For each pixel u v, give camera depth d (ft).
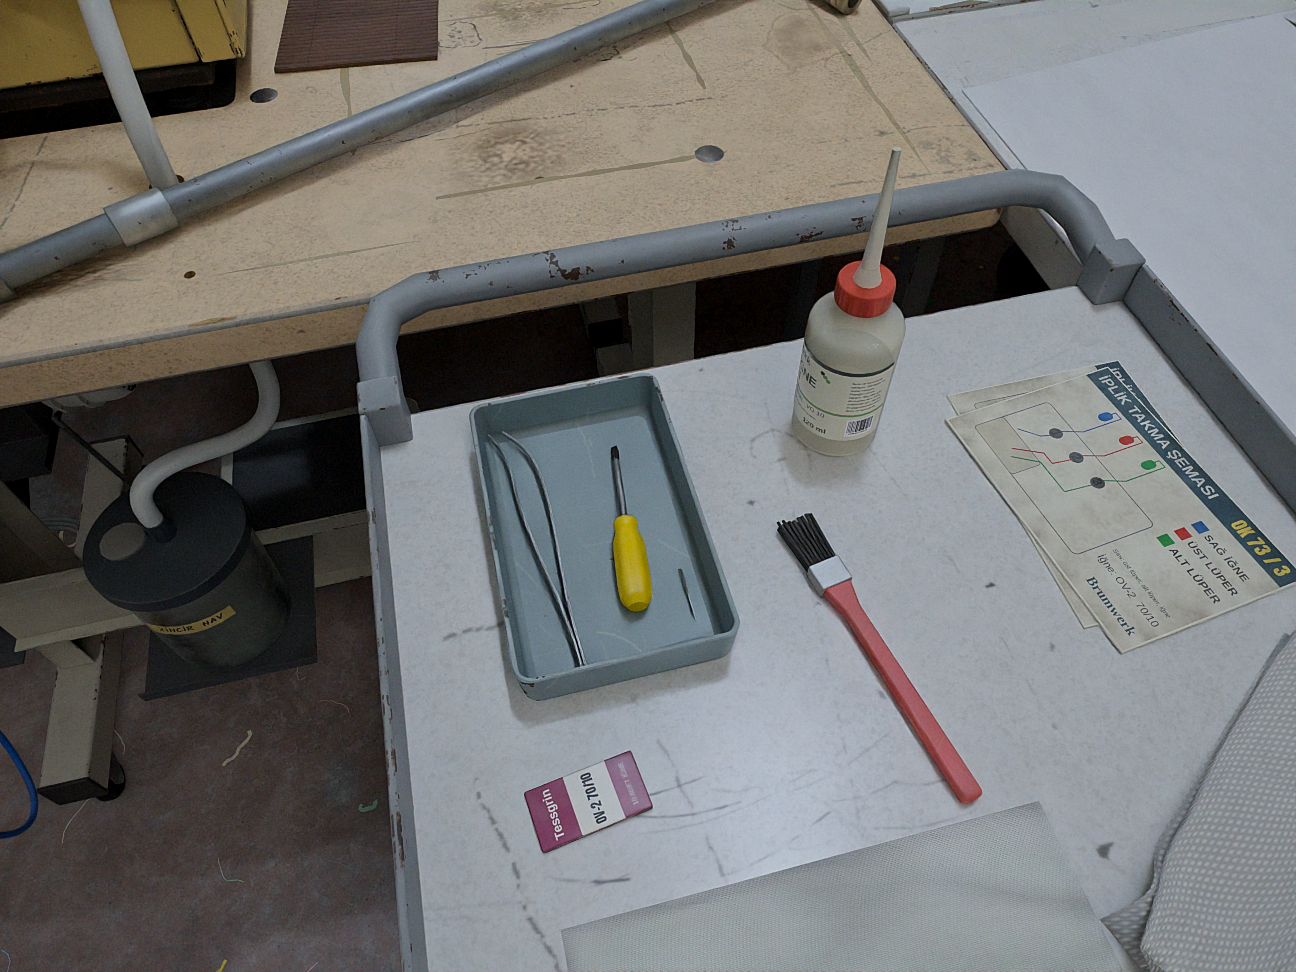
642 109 2.297
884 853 1.192
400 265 1.965
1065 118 2.295
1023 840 1.199
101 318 1.885
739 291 5.661
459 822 1.228
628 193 2.097
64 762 3.559
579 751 1.282
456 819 1.231
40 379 1.872
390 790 1.164
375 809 3.832
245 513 2.778
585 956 1.128
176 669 3.051
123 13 2.161
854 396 1.445
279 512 4.279
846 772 1.258
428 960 1.130
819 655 1.362
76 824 3.820
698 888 1.173
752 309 5.565
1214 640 1.364
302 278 1.946
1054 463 1.553
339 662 4.232
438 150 2.210
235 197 2.064
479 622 1.405
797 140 2.206
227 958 3.510
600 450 1.587
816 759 1.269
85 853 3.750
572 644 1.369
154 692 2.964
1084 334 1.743
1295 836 1.181
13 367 1.833
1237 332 1.844
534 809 1.225
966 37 2.540
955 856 1.188
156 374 1.933
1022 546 1.467
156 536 2.687
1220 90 2.354
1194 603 1.391
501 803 1.242
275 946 3.531
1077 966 1.111
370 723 4.055
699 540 1.430
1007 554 1.459
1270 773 1.235
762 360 1.720
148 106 2.390
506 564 1.442
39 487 4.866
